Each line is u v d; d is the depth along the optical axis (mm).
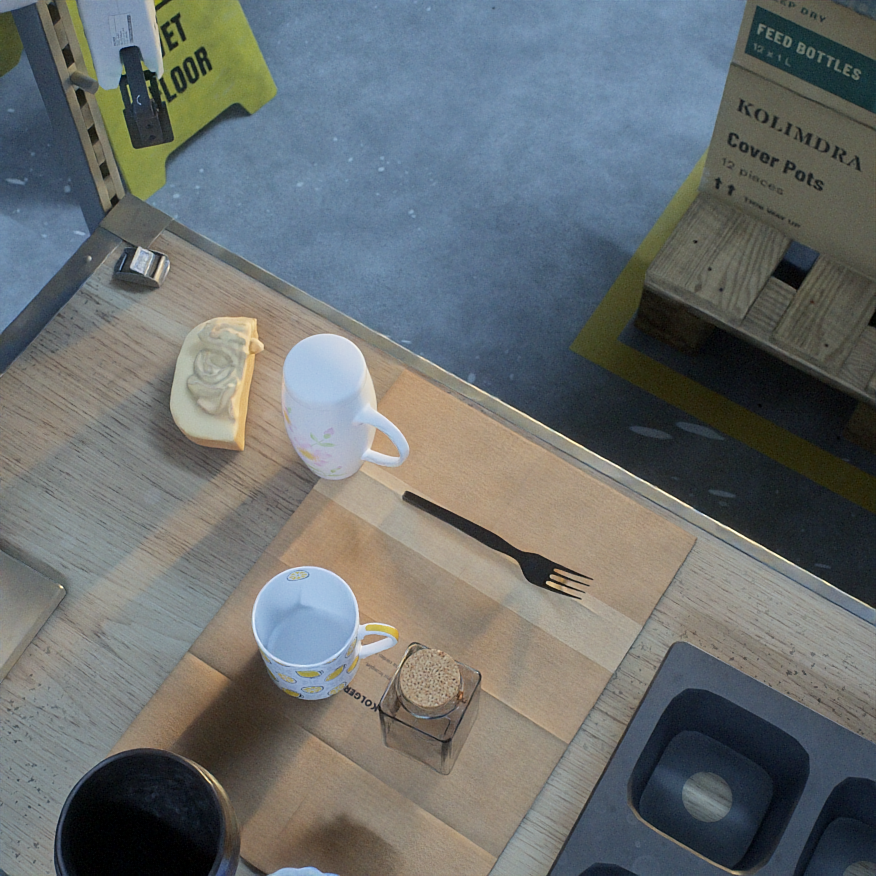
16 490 1243
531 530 1222
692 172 2214
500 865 1098
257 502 1238
